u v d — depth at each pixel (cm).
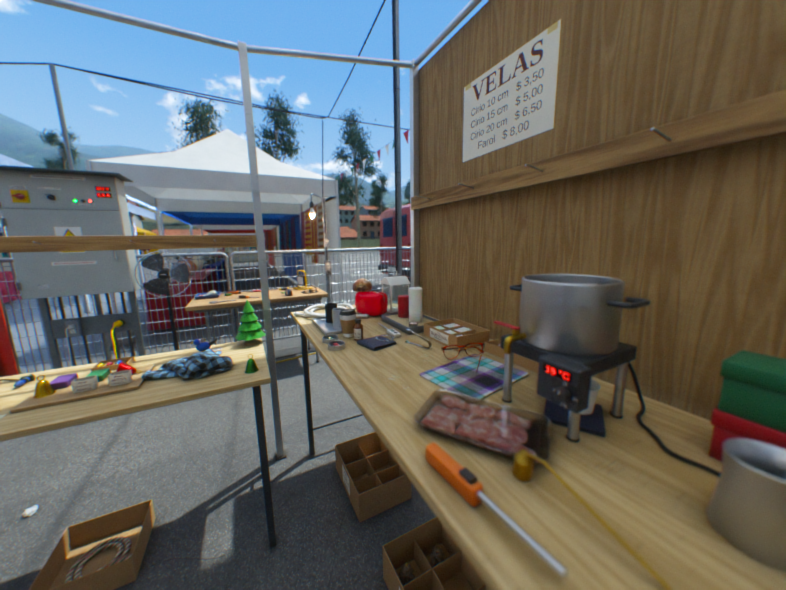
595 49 78.5
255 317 140.0
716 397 64.0
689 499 40.7
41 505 140.6
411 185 159.6
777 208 54.5
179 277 264.5
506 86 104.2
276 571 110.0
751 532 33.2
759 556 32.7
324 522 128.9
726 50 58.2
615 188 77.3
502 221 111.4
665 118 67.2
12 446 183.4
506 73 103.7
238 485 149.9
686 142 60.6
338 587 104.4
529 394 69.3
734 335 60.8
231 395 240.3
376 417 61.5
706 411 65.7
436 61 136.9
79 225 226.8
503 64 104.4
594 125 80.4
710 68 60.3
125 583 106.7
